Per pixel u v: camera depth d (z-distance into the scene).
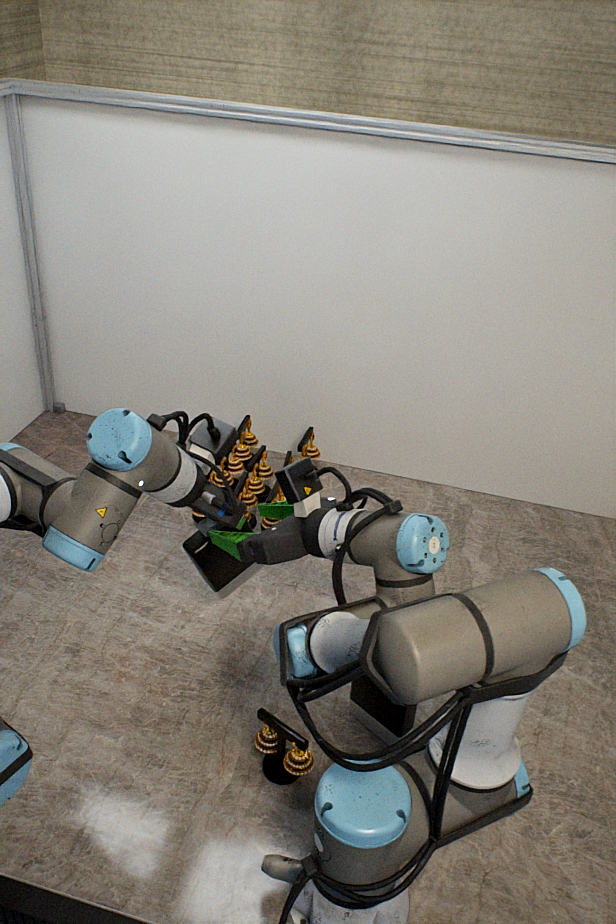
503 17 1.354
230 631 1.252
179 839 0.968
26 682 1.148
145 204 1.471
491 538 1.478
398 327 1.465
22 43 1.514
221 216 1.445
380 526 0.898
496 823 1.009
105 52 1.551
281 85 1.500
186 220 1.466
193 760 1.059
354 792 0.795
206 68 1.519
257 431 1.660
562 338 1.396
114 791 1.015
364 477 1.615
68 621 1.250
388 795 0.795
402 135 1.277
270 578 1.356
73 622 1.249
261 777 1.044
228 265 1.490
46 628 1.235
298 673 0.850
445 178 1.313
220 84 1.527
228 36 1.480
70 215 1.522
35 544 1.393
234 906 0.906
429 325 1.447
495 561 1.425
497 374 1.461
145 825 0.980
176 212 1.464
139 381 1.673
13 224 1.520
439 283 1.404
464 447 1.554
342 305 1.471
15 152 1.469
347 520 0.935
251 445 1.624
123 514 0.860
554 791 1.051
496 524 1.513
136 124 1.400
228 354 1.585
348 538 0.912
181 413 0.928
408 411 1.546
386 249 1.398
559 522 1.529
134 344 1.631
